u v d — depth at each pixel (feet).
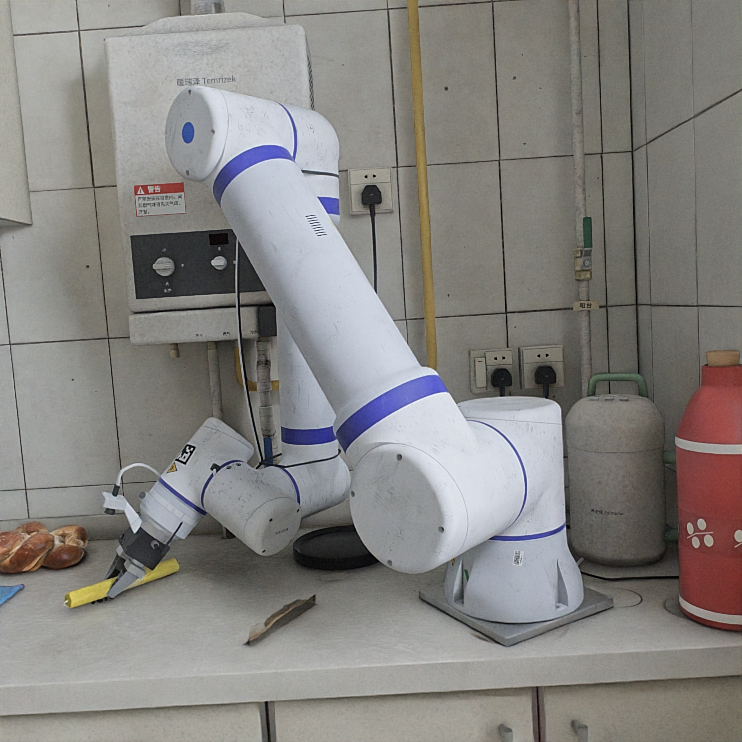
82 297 4.853
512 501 3.002
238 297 3.934
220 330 4.370
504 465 2.989
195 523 3.989
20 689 3.038
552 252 4.793
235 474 3.820
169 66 4.231
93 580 4.189
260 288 4.340
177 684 3.028
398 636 3.256
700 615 3.171
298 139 3.680
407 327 4.851
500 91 4.701
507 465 3.004
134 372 4.896
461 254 4.800
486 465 2.907
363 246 4.802
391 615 3.476
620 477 3.835
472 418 3.247
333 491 4.127
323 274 3.146
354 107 4.721
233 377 4.891
